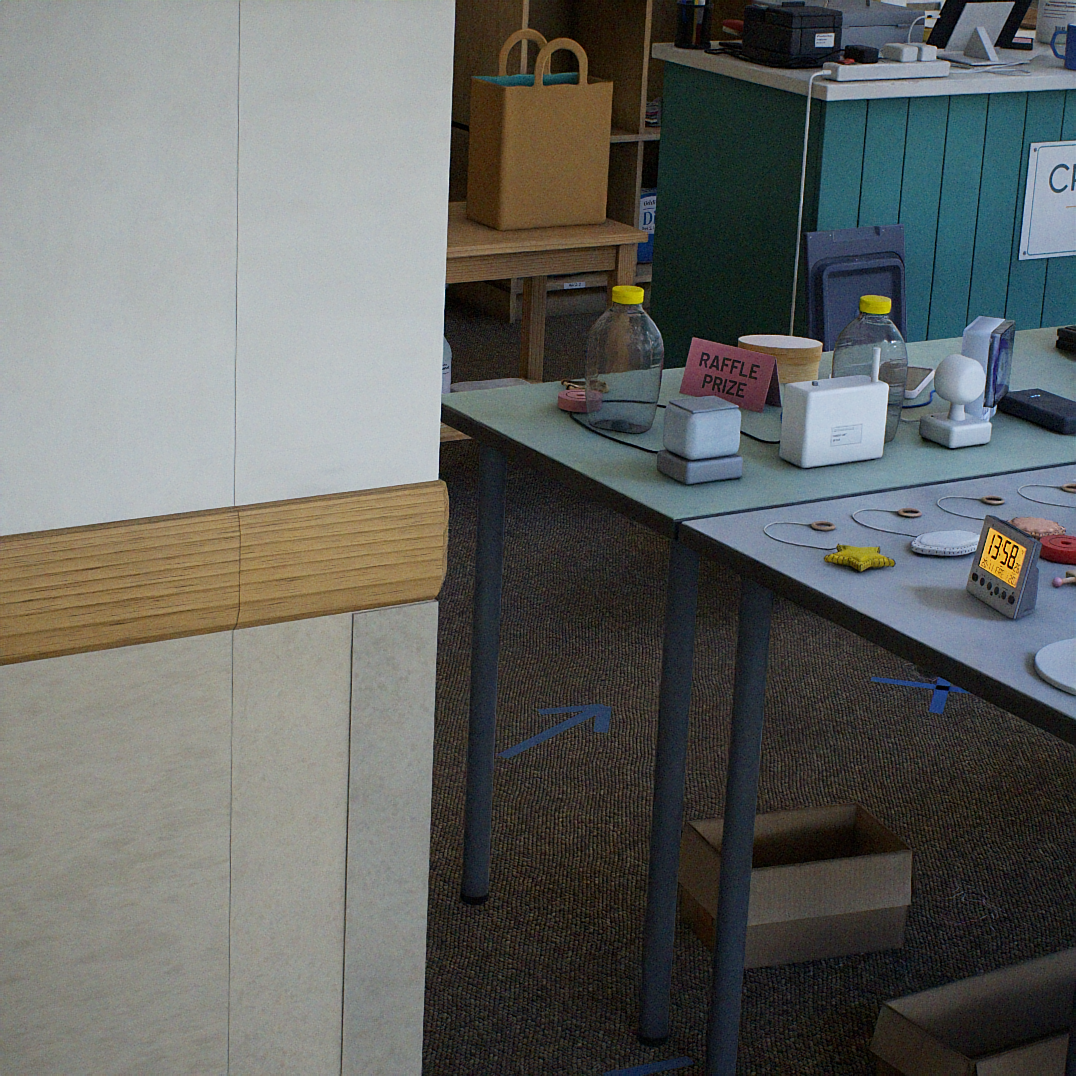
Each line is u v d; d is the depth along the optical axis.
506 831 4.008
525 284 5.870
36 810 1.342
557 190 5.508
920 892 3.871
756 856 3.760
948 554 2.986
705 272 5.877
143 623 1.334
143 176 1.272
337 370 1.359
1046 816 4.158
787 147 5.562
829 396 3.290
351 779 1.436
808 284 5.237
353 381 1.366
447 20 1.334
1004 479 3.309
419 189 1.354
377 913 1.472
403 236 1.357
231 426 1.337
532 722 4.434
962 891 3.881
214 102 1.280
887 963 3.648
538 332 5.891
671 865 3.313
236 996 1.440
